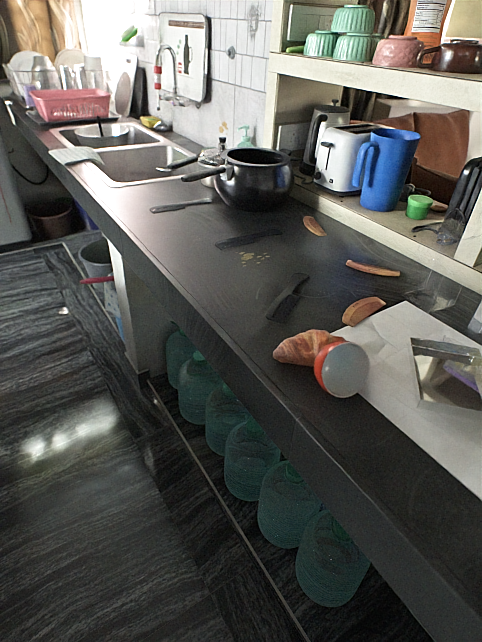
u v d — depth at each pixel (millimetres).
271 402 661
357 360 663
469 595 428
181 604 1109
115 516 1295
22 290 2310
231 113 1597
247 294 879
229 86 1555
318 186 1281
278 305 842
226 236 1107
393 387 669
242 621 1083
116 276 1494
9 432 1536
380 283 938
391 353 738
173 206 1255
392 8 3819
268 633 1064
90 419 1599
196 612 1095
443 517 495
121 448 1498
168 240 1074
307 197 1310
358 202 1218
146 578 1157
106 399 1685
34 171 3049
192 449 1449
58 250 2710
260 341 752
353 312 827
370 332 786
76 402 1666
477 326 797
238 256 1017
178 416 1565
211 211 1245
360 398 647
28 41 2529
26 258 2606
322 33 1131
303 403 634
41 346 1933
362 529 544
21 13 2440
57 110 2310
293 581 1120
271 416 677
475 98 805
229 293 879
